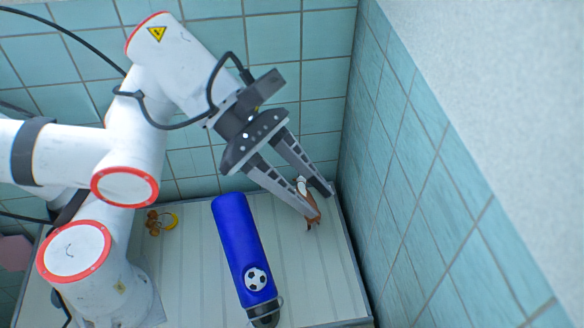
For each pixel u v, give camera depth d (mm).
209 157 930
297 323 805
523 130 324
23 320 811
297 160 545
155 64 497
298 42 742
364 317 810
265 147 934
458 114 420
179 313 818
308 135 926
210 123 516
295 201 520
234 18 688
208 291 850
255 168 505
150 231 936
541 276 324
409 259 608
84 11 640
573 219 284
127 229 753
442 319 517
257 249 795
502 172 358
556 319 312
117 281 703
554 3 278
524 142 325
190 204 998
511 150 342
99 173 467
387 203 678
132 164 472
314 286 856
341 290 850
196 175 969
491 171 374
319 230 947
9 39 654
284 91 821
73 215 708
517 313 360
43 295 846
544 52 292
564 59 275
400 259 647
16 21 635
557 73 283
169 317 814
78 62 703
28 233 1035
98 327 748
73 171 475
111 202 509
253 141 512
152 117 535
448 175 457
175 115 824
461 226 441
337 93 847
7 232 1019
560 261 301
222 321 809
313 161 997
